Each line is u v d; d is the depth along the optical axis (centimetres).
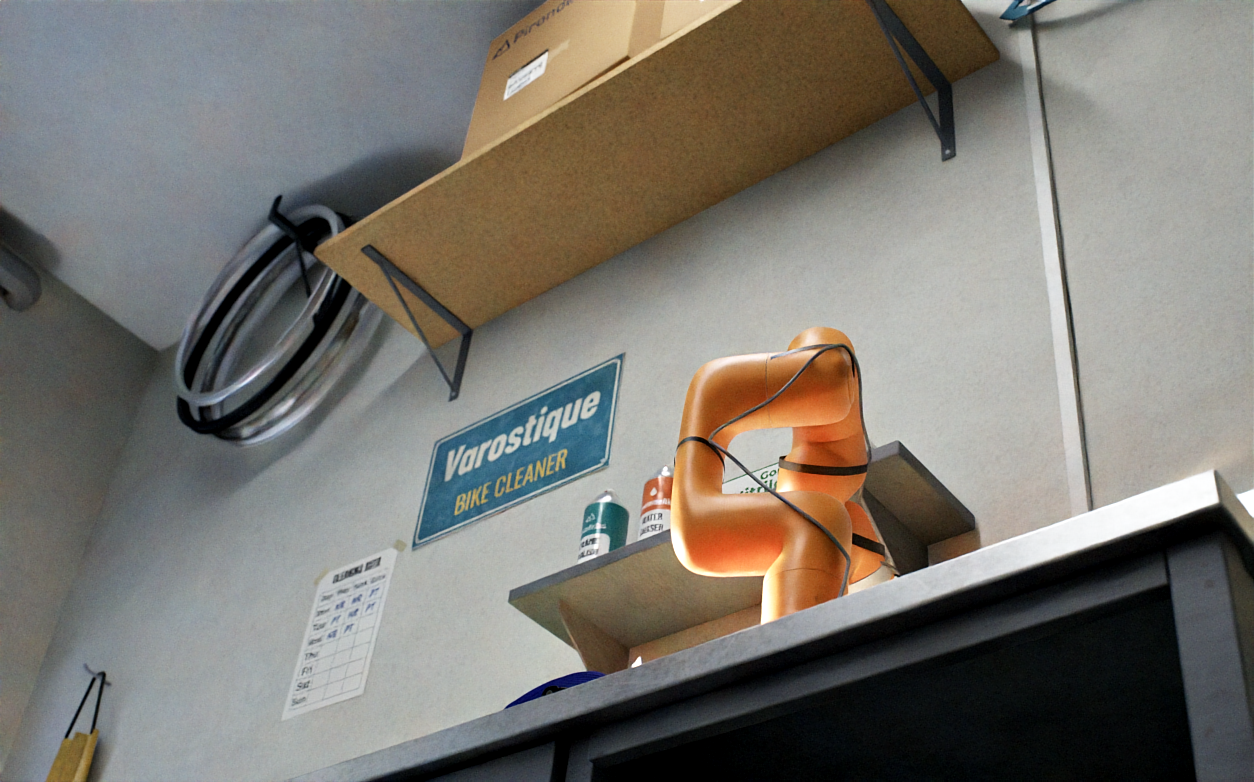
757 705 117.0
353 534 287.0
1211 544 99.2
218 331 385.4
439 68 325.4
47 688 333.8
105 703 312.4
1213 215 195.6
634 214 274.9
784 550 146.3
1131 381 188.9
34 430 364.0
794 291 243.0
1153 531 100.8
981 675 116.0
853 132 256.5
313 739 257.5
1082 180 215.0
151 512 350.2
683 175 267.0
